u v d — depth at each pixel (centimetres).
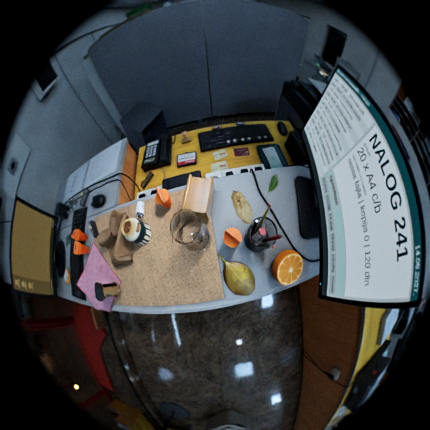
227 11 41.0
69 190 58.5
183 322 116.6
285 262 36.0
